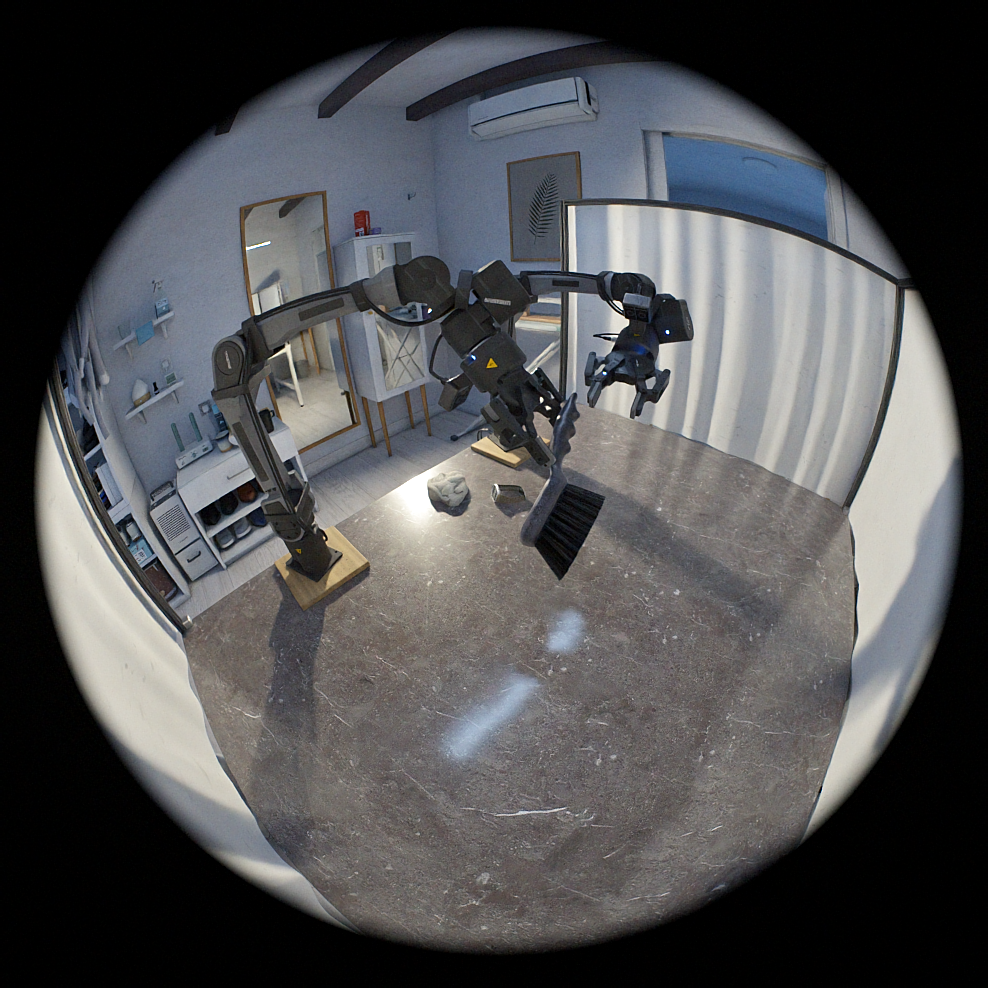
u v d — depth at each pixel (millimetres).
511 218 1705
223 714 348
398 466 2247
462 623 523
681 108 685
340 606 547
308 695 408
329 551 612
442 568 617
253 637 479
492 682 441
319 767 319
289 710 383
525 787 316
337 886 165
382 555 646
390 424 2562
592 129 1068
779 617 459
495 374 401
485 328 398
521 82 991
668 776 300
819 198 1294
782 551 581
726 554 597
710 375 844
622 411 1102
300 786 288
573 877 202
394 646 488
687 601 523
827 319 511
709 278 699
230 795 221
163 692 261
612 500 753
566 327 1067
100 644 163
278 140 907
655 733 355
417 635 505
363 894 164
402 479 2122
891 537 359
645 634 484
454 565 623
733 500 729
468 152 1566
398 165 1600
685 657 441
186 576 1424
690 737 338
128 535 1032
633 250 794
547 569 606
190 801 132
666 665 436
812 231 2183
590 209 796
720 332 764
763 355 704
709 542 628
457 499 756
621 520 699
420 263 336
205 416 1486
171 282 973
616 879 188
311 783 296
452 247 2121
